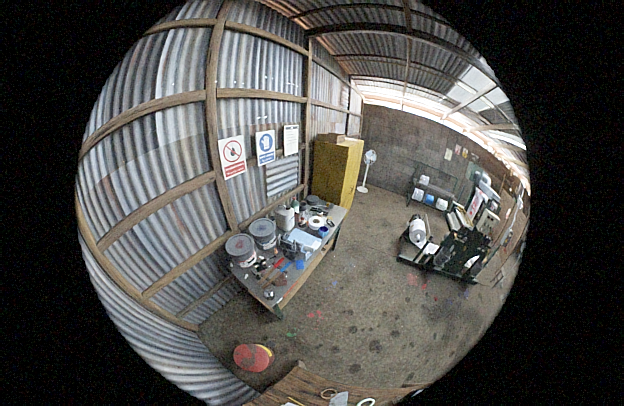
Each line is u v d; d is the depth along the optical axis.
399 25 0.320
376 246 2.170
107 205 0.203
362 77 2.098
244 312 1.219
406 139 3.023
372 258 1.963
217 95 0.619
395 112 2.869
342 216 1.630
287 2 0.346
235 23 0.341
